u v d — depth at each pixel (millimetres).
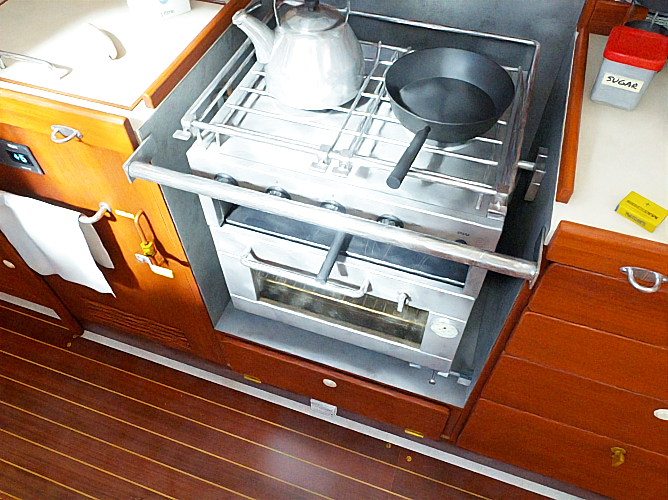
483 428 1139
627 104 803
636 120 796
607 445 1010
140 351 1561
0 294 1690
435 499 1306
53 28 972
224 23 955
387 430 1394
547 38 1011
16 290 1581
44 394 1482
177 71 854
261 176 823
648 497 1125
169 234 995
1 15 1003
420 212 765
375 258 922
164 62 902
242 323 1273
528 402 986
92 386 1495
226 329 1264
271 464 1360
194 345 1389
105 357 1550
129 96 844
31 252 1140
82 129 804
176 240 1002
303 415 1439
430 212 760
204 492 1320
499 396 1006
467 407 1127
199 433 1411
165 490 1324
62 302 1474
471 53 870
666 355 749
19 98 802
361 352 1223
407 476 1339
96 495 1318
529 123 1162
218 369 1473
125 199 951
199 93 930
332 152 746
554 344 819
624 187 710
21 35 959
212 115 994
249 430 1415
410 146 711
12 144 931
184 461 1367
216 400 1467
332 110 908
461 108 849
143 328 1411
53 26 977
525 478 1326
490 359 949
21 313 1645
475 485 1325
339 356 1218
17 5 1026
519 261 670
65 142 807
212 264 1163
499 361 913
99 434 1412
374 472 1346
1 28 974
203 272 1130
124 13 1003
